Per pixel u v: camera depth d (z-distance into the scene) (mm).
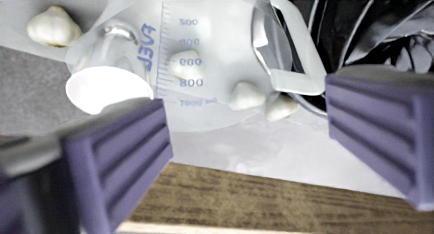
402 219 616
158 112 68
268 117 449
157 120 66
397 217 612
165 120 73
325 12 273
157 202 396
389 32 248
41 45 350
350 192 586
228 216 433
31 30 295
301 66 299
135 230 393
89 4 312
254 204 466
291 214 489
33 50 355
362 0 243
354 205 571
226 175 471
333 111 65
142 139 58
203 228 410
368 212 579
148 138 61
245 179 484
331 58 279
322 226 506
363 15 244
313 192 539
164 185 413
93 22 330
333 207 542
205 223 411
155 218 383
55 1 307
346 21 254
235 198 455
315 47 289
